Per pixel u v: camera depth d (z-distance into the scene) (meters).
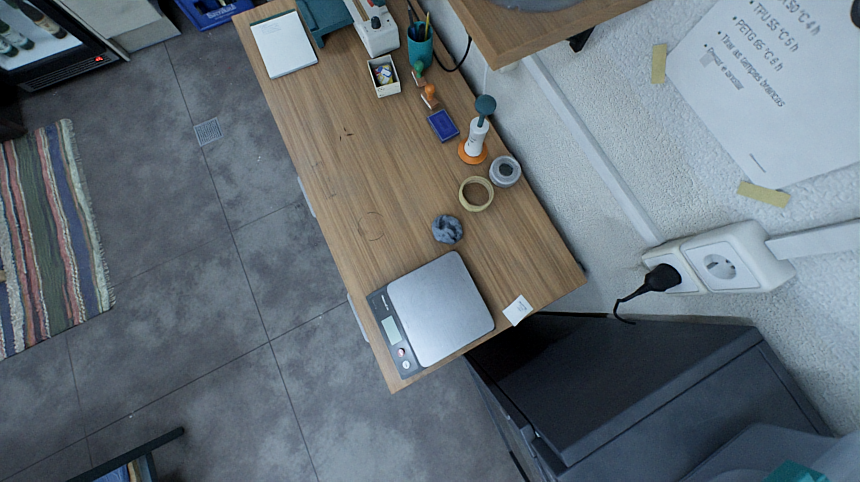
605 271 0.715
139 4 1.659
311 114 0.829
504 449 1.390
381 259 0.736
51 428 1.385
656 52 0.394
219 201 1.657
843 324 0.342
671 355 0.445
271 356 1.471
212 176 1.692
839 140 0.281
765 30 0.294
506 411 0.550
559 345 0.738
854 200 0.292
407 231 0.754
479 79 0.866
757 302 0.420
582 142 0.575
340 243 0.744
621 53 0.442
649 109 0.441
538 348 0.800
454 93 0.852
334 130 0.818
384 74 0.837
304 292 1.547
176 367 1.454
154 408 1.410
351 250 0.740
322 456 1.373
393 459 1.374
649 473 0.365
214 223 1.627
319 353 1.478
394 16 0.914
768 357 0.399
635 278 0.629
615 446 0.372
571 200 0.715
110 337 1.482
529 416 0.490
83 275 1.546
